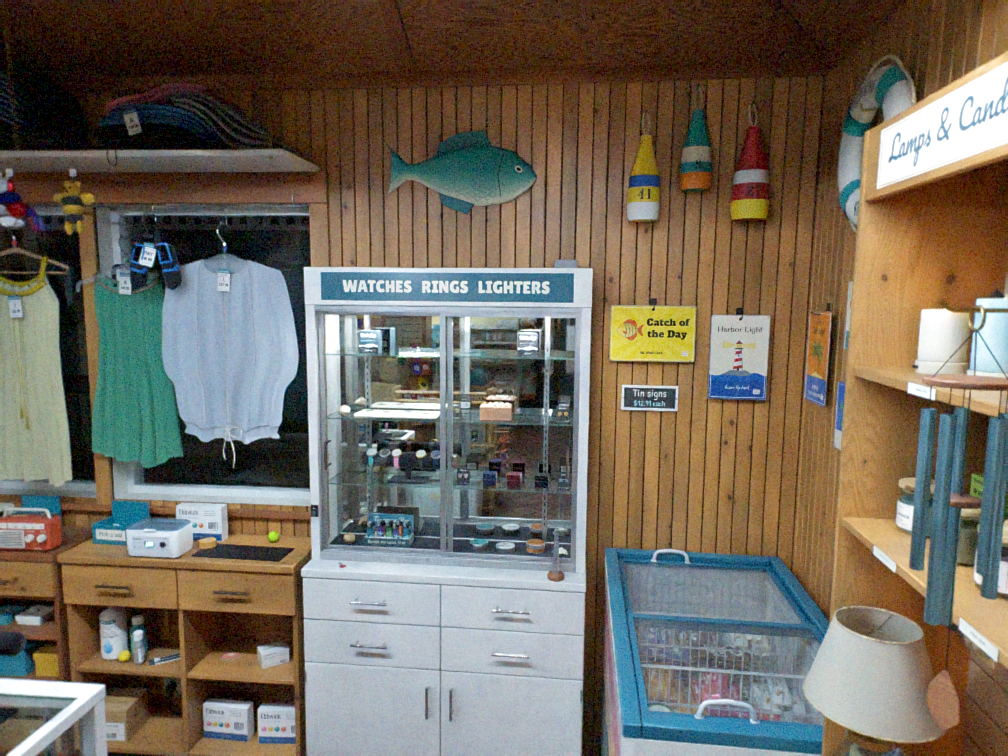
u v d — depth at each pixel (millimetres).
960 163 989
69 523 2867
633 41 2294
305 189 2566
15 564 2576
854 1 1935
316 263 2601
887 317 1341
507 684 2398
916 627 1287
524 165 2466
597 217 2482
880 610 1345
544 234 2511
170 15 2313
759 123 2384
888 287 1334
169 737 2716
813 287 2393
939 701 826
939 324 1215
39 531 2571
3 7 2321
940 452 765
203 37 2390
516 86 2460
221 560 2506
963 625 960
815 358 2281
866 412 1366
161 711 2882
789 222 2413
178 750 2640
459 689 2420
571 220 2493
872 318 1344
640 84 2411
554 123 2460
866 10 1948
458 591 2377
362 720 2476
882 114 1885
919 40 1693
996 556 788
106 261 2760
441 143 2502
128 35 2405
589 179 2469
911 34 1736
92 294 2716
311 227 2587
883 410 1362
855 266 1343
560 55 2366
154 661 2684
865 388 1361
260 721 2665
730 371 2473
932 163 1066
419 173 2516
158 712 2875
